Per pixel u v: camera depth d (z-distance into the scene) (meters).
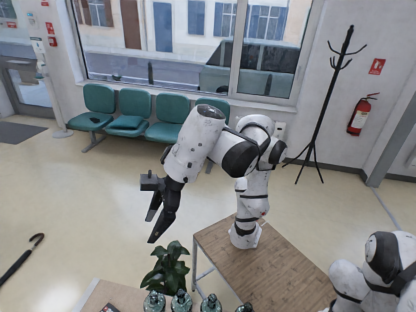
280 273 1.164
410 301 0.444
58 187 2.508
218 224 1.415
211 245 1.280
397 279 0.481
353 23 2.322
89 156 3.080
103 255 1.846
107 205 2.325
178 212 2.308
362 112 2.584
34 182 2.552
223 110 2.921
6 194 2.363
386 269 0.503
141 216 2.229
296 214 2.397
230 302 1.603
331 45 2.455
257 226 1.324
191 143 0.486
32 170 2.735
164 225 0.547
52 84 3.217
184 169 0.509
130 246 1.934
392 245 0.512
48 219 2.121
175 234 2.072
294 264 1.213
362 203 2.622
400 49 2.356
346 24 2.337
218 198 2.529
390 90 2.563
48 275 1.679
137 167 2.935
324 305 1.044
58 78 3.308
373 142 2.895
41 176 2.650
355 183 2.956
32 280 1.641
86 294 0.885
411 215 2.503
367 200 2.674
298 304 1.040
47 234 1.981
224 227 1.398
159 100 3.024
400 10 2.201
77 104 3.473
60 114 3.441
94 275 1.702
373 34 2.336
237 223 1.230
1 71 3.715
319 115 2.855
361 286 0.742
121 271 1.742
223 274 1.139
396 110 2.584
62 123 3.522
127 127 2.863
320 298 1.070
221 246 1.279
